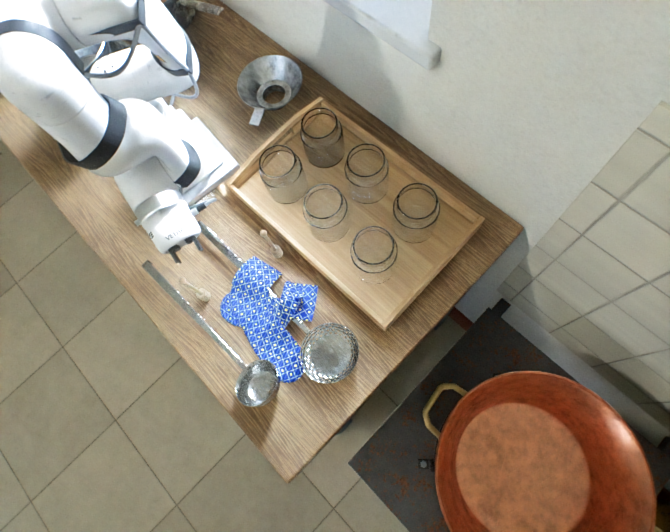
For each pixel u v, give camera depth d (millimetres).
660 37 417
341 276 824
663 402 906
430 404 843
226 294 846
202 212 912
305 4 837
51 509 1566
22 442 1657
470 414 921
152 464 1579
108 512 1541
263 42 1050
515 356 1091
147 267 855
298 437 745
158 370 1693
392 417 1075
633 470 798
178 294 831
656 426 1035
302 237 860
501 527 881
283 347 795
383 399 1567
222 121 985
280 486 1509
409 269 814
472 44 598
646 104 475
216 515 1500
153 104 750
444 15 597
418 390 1090
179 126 829
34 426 1673
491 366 1090
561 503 883
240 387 763
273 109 946
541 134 624
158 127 593
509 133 672
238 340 813
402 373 1589
